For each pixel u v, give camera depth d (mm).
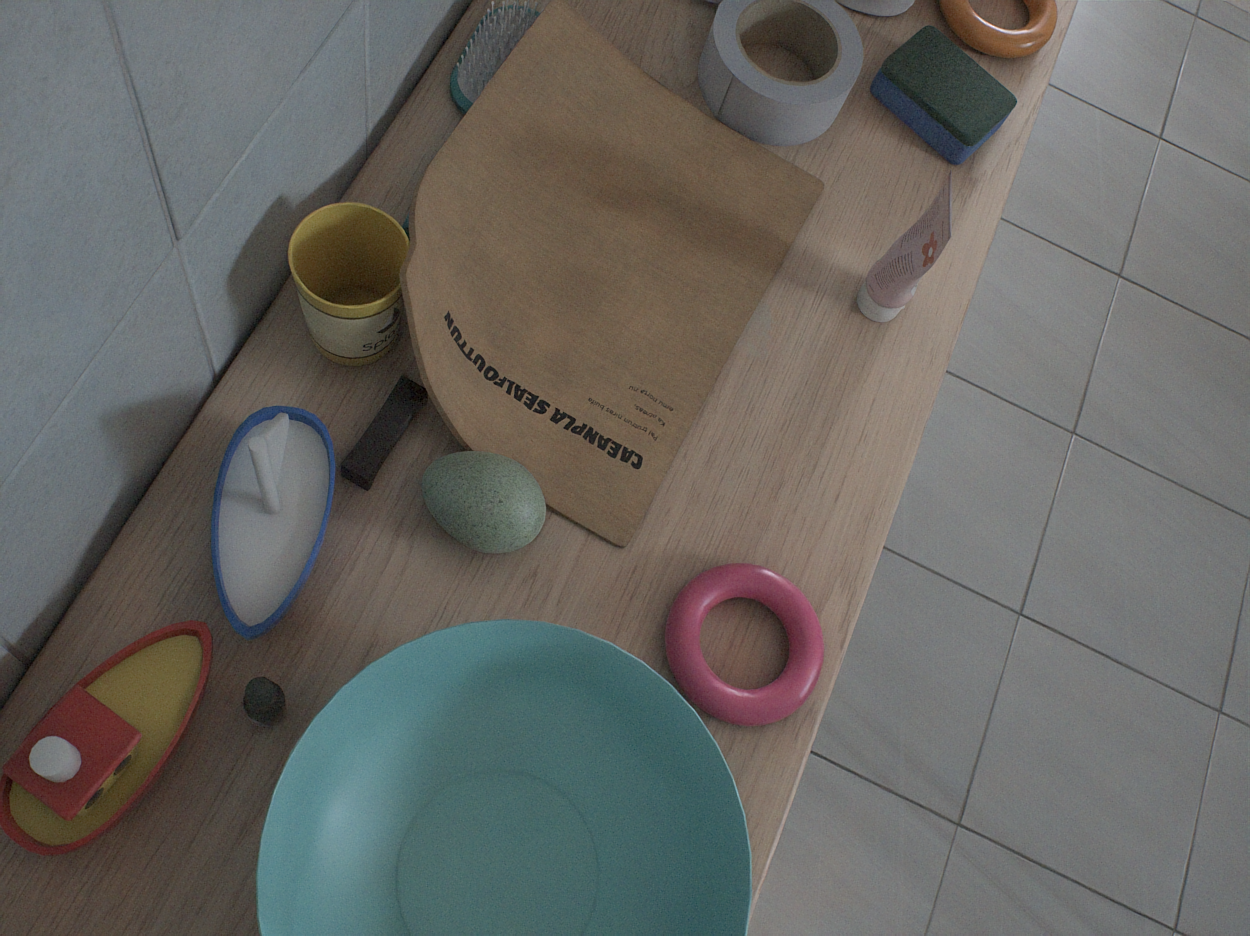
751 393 824
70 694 602
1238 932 1527
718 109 898
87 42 467
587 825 692
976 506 1693
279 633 708
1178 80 2075
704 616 742
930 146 933
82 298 555
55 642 685
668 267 845
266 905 581
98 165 516
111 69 492
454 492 705
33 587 647
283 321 784
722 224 866
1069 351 1820
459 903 666
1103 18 2099
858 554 792
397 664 641
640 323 824
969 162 934
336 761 649
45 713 670
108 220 546
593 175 860
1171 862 1547
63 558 667
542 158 850
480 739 692
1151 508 1741
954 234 905
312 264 749
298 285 700
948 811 1521
